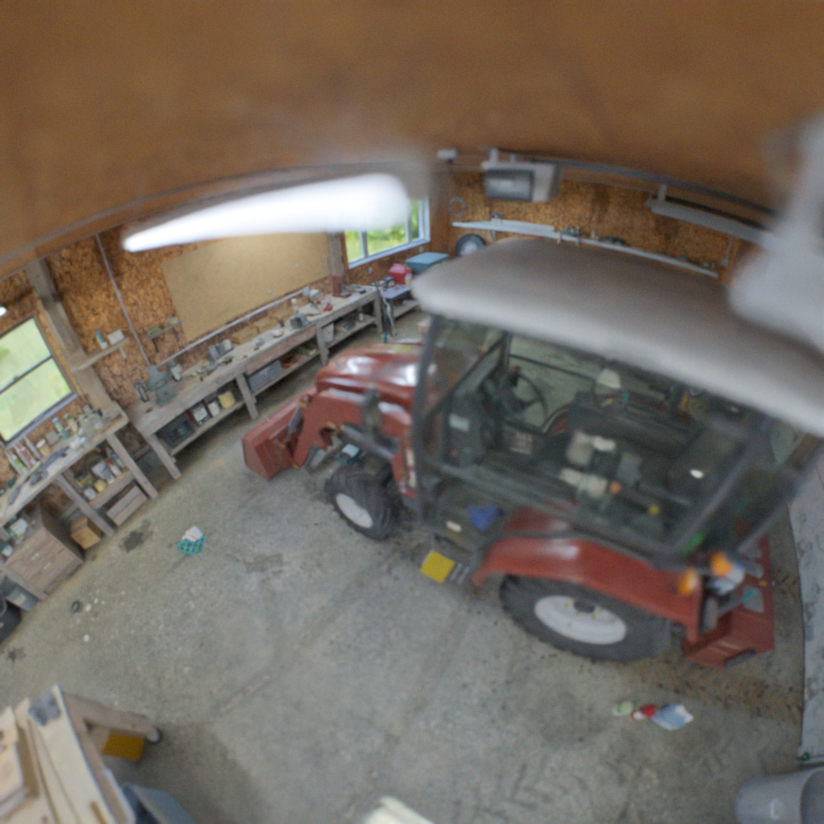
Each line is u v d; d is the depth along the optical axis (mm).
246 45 170
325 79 311
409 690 1736
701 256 4597
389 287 5628
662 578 1134
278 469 3082
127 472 2620
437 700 1682
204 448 3497
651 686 1551
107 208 894
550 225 5941
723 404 1545
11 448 1787
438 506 2114
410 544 2576
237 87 267
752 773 846
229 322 3685
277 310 4248
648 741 1278
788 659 1332
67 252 1826
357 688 1743
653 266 1338
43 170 225
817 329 257
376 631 2045
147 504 2852
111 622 1865
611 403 2009
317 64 254
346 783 1276
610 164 1410
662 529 1306
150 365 2981
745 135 282
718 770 966
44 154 186
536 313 876
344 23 168
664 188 1972
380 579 2350
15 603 1571
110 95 154
